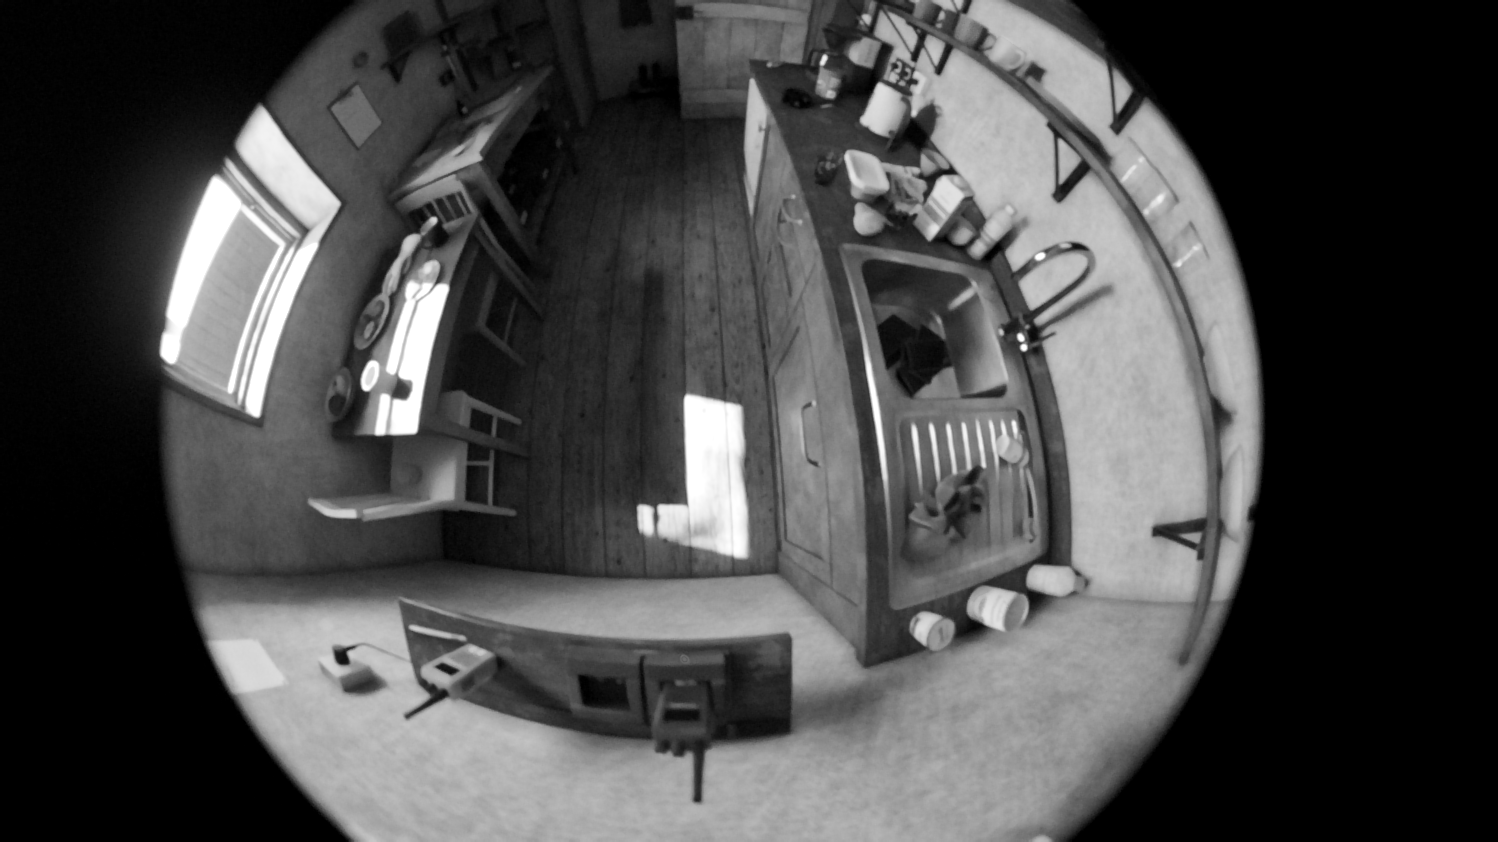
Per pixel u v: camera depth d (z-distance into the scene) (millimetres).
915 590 482
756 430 1470
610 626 750
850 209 680
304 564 461
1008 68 222
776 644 346
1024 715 174
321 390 642
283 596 258
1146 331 227
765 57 1469
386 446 1003
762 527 1373
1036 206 443
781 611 839
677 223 1748
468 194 882
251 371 363
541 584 1109
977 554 499
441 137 865
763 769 246
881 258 640
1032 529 472
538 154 1752
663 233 1728
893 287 731
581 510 1378
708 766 258
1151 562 186
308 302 523
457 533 1330
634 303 1615
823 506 785
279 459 431
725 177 1860
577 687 289
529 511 1370
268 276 378
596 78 1944
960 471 523
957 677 334
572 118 1954
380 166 662
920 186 693
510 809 130
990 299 625
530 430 1463
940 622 409
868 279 710
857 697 371
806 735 303
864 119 746
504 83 958
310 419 589
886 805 142
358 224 673
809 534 922
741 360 1545
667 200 1798
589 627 731
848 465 636
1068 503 457
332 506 554
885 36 631
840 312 605
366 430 698
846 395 587
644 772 242
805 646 595
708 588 1142
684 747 202
